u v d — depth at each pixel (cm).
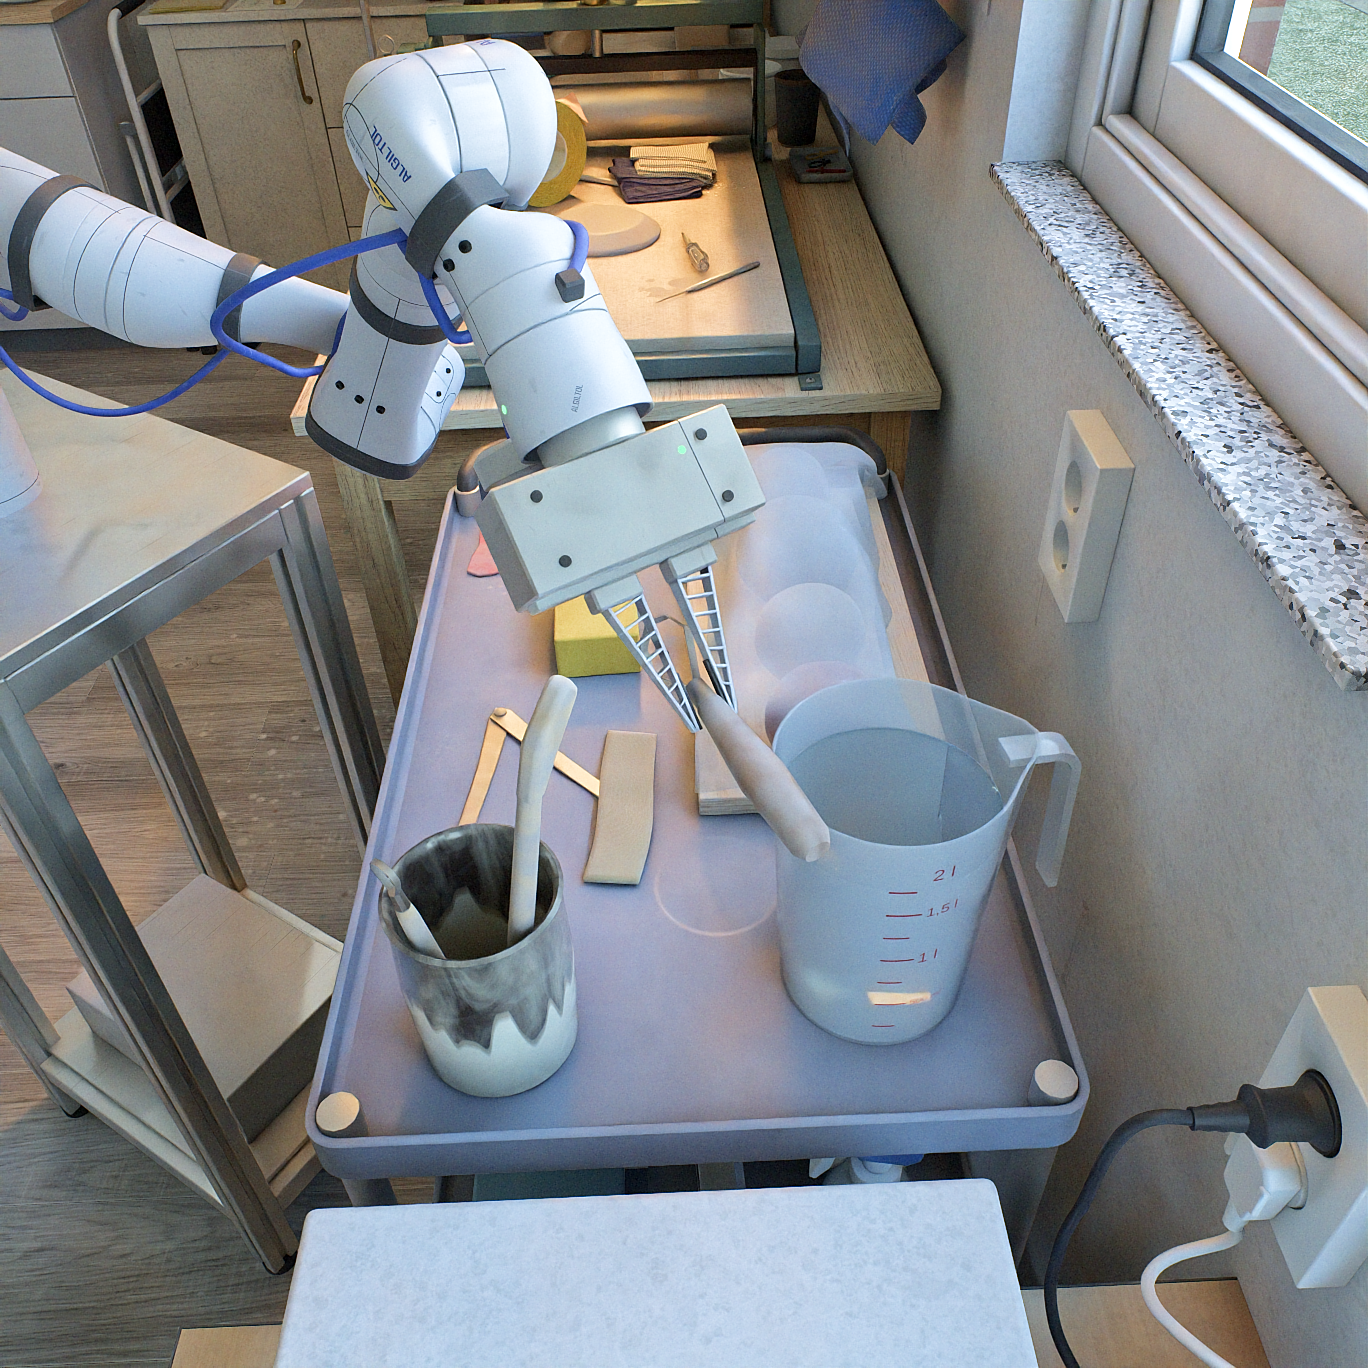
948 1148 69.2
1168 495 75.0
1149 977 81.5
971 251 120.4
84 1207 151.1
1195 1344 58.6
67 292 84.4
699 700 61.9
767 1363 52.7
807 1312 54.3
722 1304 54.7
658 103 172.3
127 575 93.2
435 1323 54.4
